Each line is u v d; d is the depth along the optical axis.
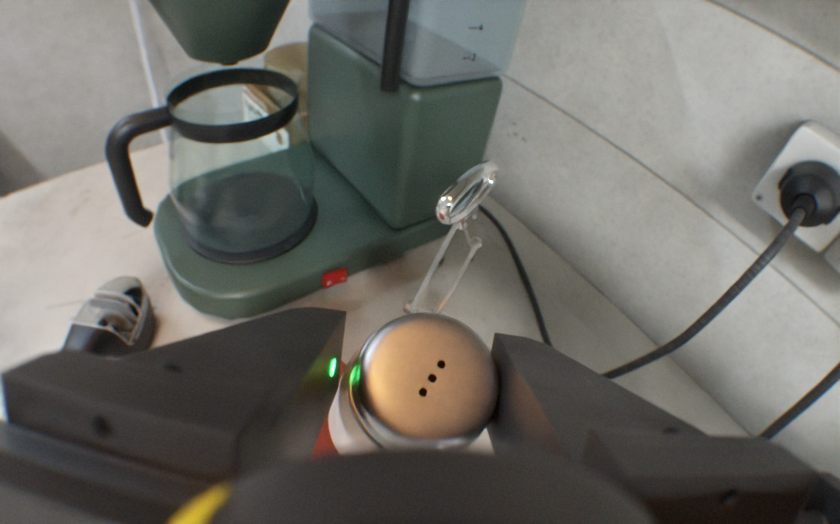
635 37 0.318
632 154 0.367
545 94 0.415
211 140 0.274
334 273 0.374
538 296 0.439
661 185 0.356
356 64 0.342
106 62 1.258
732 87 0.274
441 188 0.399
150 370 0.052
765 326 0.319
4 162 1.199
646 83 0.328
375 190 0.397
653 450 0.052
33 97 1.148
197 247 0.349
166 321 0.342
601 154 0.393
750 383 0.346
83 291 0.342
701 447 0.054
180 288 0.332
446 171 0.386
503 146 0.490
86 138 1.379
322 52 0.378
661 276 0.390
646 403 0.087
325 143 0.445
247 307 0.340
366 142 0.377
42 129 1.237
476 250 0.293
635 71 0.331
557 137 0.426
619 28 0.325
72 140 1.344
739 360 0.349
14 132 1.168
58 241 0.374
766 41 0.241
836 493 0.053
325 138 0.440
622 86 0.347
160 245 0.349
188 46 0.241
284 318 0.109
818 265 0.268
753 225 0.301
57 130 1.280
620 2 0.313
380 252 0.406
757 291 0.316
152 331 0.322
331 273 0.373
